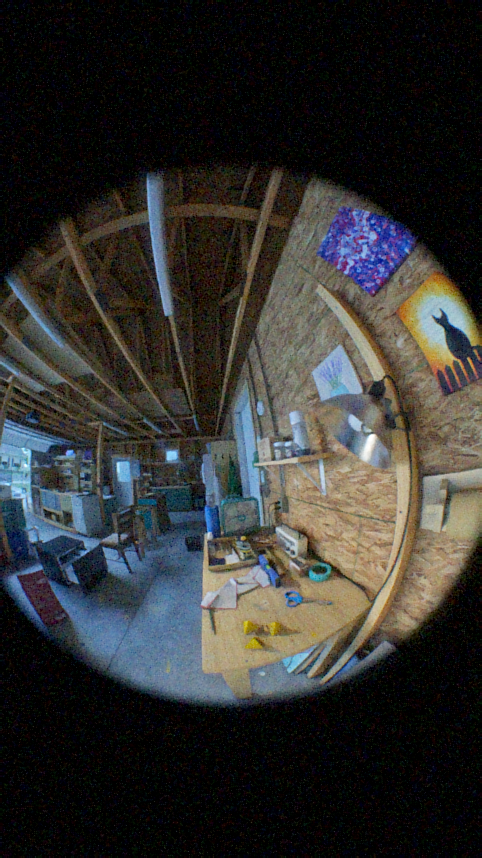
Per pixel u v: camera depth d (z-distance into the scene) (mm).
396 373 223
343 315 283
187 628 530
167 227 547
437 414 119
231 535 967
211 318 2821
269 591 384
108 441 5242
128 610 569
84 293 1089
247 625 210
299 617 212
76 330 855
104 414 2773
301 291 508
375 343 252
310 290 448
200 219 515
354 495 397
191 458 5646
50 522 1557
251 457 2128
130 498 4934
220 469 2470
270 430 1165
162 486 4544
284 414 925
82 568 689
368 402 183
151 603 764
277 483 1068
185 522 3459
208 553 745
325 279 336
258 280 933
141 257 894
